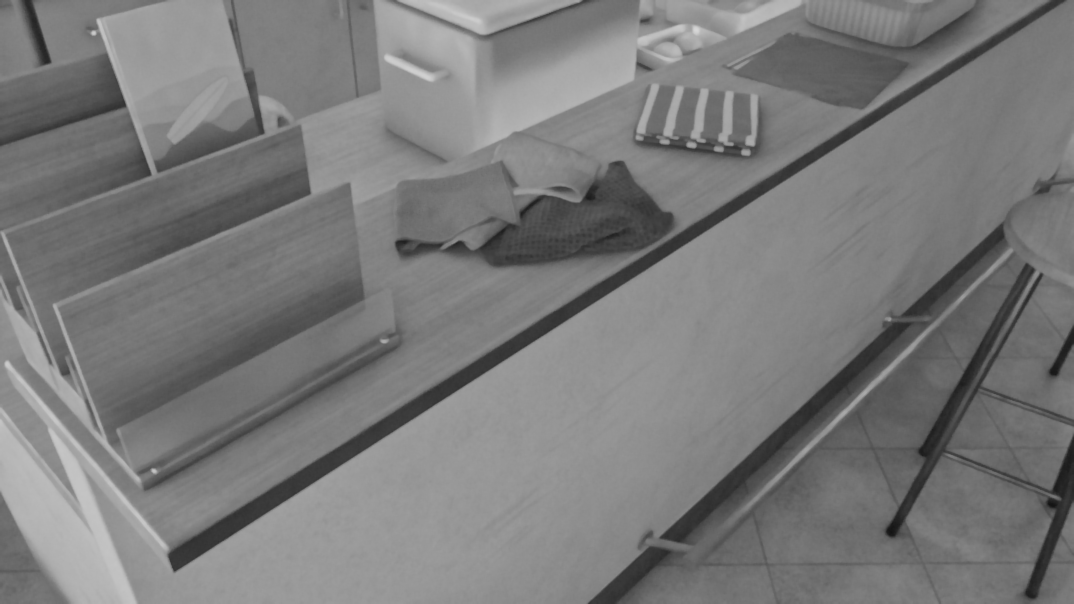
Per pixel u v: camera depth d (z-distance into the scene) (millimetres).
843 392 2352
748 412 1923
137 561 862
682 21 1900
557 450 1376
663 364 1513
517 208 984
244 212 791
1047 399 2344
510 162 1078
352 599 1154
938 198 2233
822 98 1274
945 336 2540
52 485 943
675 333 1494
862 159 1752
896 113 1775
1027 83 2351
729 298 1589
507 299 899
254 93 822
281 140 786
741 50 1409
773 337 1832
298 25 2588
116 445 717
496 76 1289
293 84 2663
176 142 771
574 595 1677
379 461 1067
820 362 2132
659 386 1540
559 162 1068
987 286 2730
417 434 1098
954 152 2161
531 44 1311
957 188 2315
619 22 1435
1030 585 1862
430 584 1279
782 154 1145
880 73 1342
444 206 1015
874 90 1296
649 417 1567
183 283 700
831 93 1284
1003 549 1969
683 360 1564
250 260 737
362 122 1525
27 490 1129
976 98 2098
